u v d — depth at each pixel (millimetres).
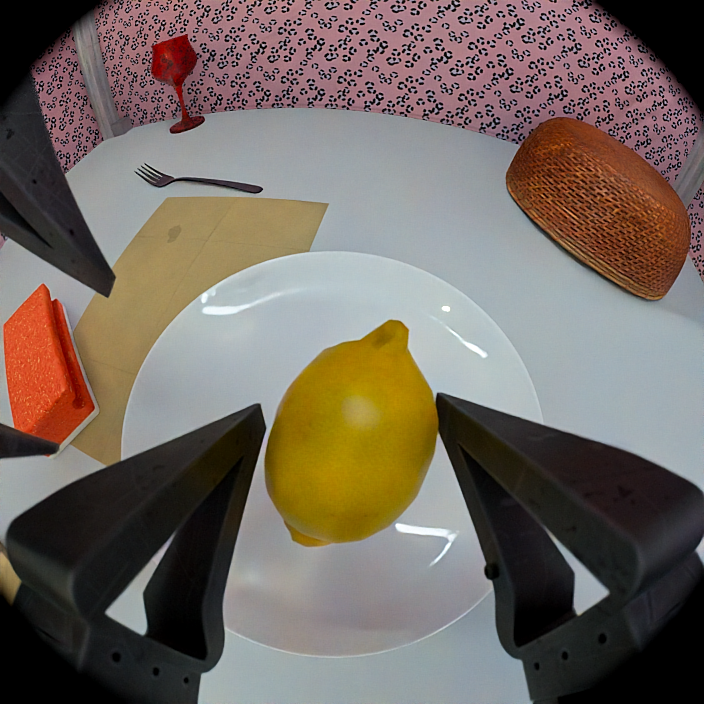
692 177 281
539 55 286
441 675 117
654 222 208
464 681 113
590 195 240
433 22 295
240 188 326
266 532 161
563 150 248
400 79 404
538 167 283
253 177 345
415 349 223
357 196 324
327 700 108
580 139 241
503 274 274
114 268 272
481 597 128
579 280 279
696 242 330
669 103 215
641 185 211
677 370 228
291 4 292
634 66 204
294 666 122
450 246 289
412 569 152
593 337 244
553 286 272
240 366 212
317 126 428
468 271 273
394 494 73
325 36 348
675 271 232
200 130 444
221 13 298
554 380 222
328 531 76
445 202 326
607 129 343
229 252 278
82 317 241
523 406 190
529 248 297
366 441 70
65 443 177
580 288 273
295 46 368
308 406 77
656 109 246
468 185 350
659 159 325
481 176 366
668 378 223
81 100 368
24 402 150
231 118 465
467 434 73
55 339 182
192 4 268
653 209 203
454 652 127
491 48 308
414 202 322
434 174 357
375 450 71
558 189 270
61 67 255
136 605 130
